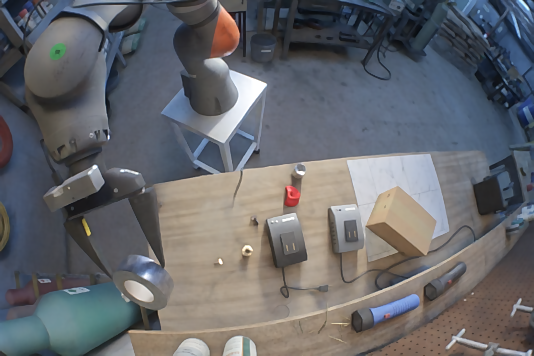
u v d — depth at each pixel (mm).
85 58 152
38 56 109
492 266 424
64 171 1614
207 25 485
